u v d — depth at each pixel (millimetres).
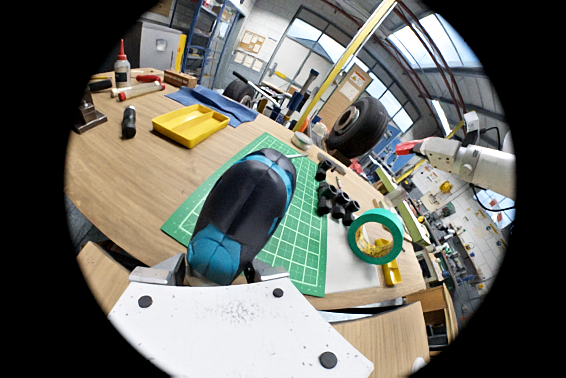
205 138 223
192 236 60
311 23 1667
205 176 178
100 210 62
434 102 1518
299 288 140
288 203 63
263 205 52
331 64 2291
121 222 75
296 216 222
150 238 89
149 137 150
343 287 170
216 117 283
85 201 51
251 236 54
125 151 112
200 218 56
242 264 62
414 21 603
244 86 814
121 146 110
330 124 2155
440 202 2080
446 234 1696
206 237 56
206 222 54
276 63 2393
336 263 198
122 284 51
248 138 307
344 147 622
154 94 215
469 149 110
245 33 1852
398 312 188
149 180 120
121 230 71
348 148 612
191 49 1037
